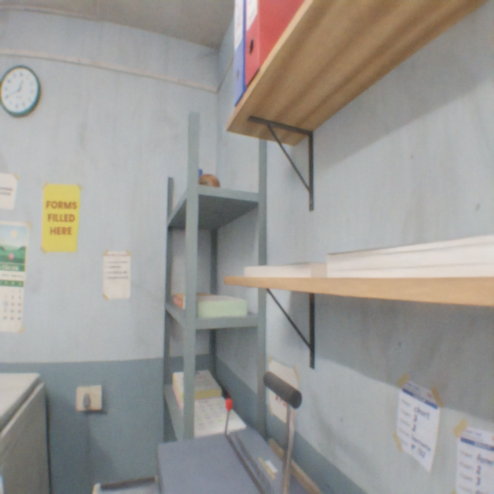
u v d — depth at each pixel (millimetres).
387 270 322
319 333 805
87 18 1615
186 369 993
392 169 585
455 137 455
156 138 1763
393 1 424
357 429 650
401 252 304
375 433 599
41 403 1305
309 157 871
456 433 431
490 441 377
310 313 842
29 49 1492
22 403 1108
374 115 633
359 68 586
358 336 663
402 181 561
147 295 1696
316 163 842
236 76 761
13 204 1434
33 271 1466
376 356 610
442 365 466
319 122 810
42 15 1523
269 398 1079
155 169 1752
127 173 1687
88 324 1563
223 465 732
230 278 783
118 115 1681
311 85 651
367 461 614
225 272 1649
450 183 464
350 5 441
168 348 1696
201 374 1644
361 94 672
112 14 1625
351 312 688
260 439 862
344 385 701
